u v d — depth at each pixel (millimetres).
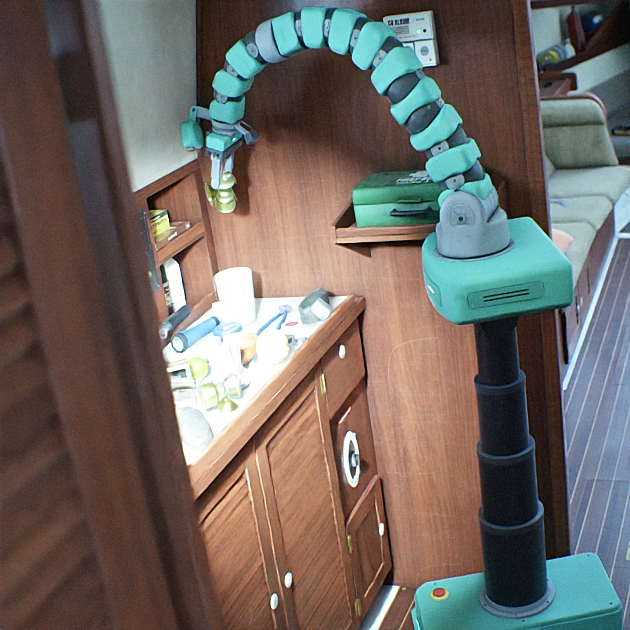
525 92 2438
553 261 2099
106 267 729
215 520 2089
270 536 2313
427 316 2761
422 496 2966
